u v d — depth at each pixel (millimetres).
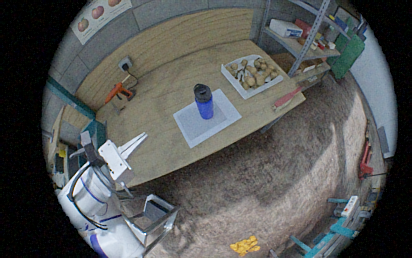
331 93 1799
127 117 619
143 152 546
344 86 1983
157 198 1046
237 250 835
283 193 1186
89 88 438
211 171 1317
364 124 1521
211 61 769
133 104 653
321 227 796
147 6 332
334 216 742
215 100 653
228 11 570
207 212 1127
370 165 995
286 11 679
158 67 765
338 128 1491
